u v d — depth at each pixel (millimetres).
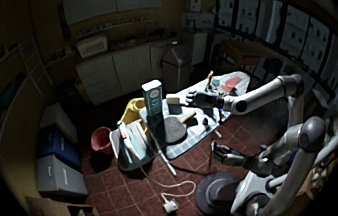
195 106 491
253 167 282
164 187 920
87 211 493
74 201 561
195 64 2970
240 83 905
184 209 698
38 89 940
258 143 1182
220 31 2941
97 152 1195
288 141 169
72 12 1053
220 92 735
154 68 2064
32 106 765
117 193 816
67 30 1280
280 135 1160
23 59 635
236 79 946
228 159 343
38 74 1055
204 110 694
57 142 751
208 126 599
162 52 1944
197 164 1119
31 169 318
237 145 1238
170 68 1798
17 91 408
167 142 529
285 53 1588
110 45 1686
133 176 1009
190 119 645
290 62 1339
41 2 742
